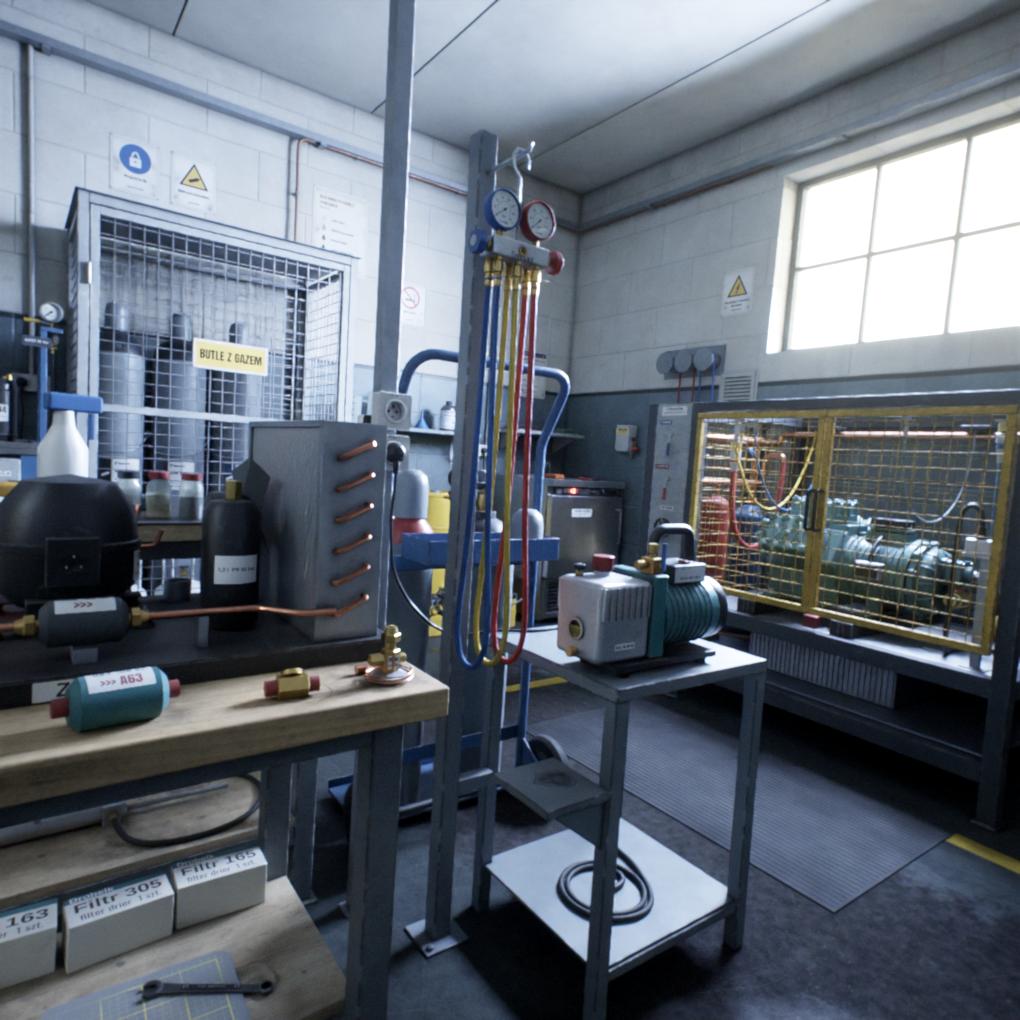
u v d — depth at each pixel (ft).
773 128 11.802
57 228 10.101
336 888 5.126
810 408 8.252
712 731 8.640
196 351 9.334
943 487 9.593
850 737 8.805
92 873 4.133
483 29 9.983
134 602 3.573
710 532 10.574
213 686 2.756
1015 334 8.945
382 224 4.565
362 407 13.110
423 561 5.291
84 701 2.218
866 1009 4.332
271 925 3.766
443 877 4.614
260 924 3.769
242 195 11.510
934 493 9.683
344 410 10.647
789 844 6.132
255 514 3.227
